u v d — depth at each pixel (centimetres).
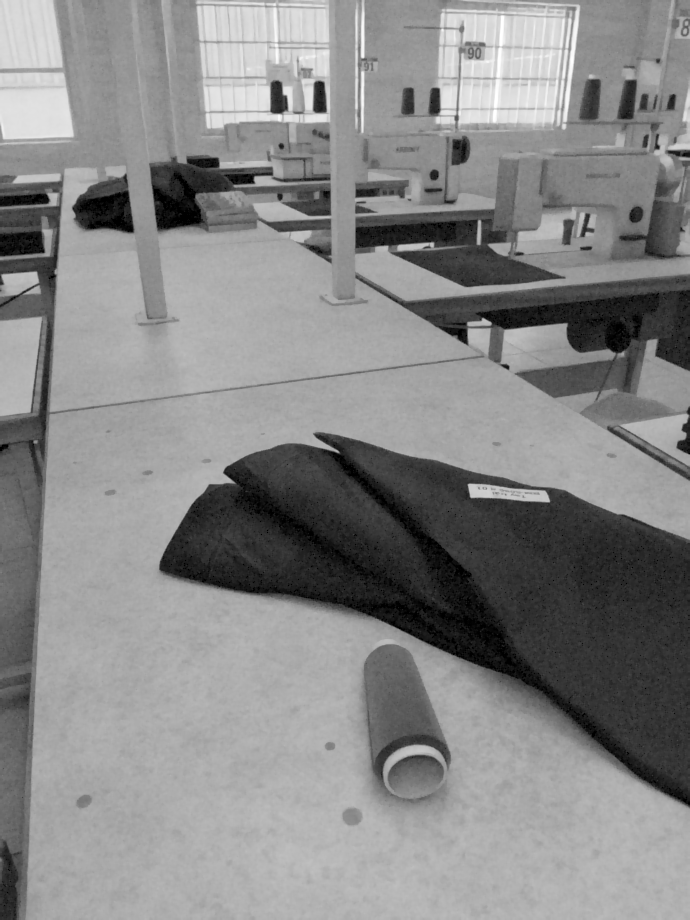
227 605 59.8
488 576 50.9
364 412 96.5
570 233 206.0
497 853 39.7
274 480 66.5
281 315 140.6
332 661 53.7
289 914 36.8
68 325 136.0
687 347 218.5
